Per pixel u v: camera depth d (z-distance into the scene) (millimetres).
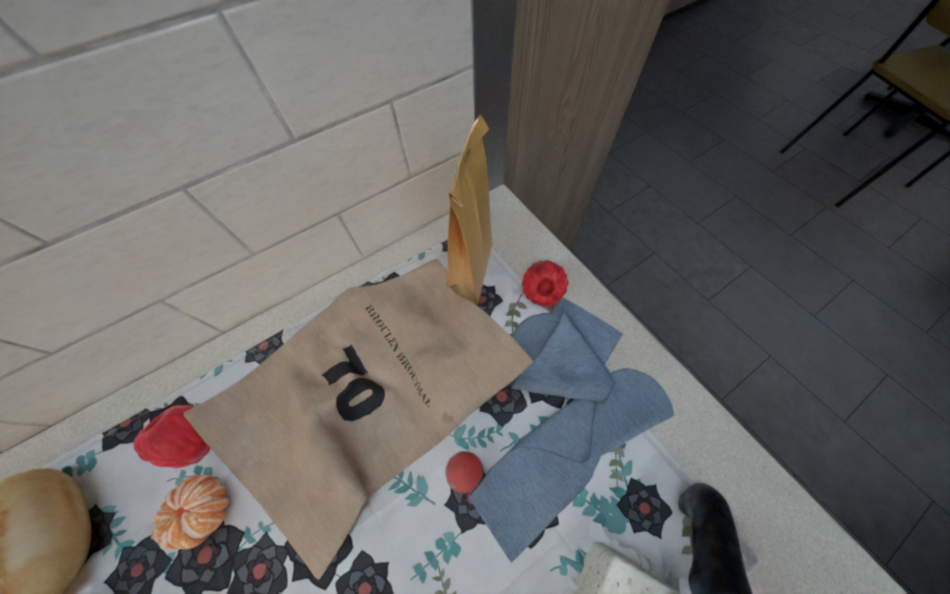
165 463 334
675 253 1548
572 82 686
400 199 438
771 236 1582
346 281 459
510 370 368
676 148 1858
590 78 709
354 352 391
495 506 336
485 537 326
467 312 387
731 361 1318
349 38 272
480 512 334
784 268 1503
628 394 382
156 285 333
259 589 311
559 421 364
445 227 498
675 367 399
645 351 408
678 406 379
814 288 1456
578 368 387
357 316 404
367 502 340
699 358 1325
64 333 316
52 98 206
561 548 321
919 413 1221
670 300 1441
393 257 476
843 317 1393
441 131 394
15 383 325
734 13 2489
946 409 1226
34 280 271
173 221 298
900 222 1607
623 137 1905
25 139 212
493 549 322
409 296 431
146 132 243
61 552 295
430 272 451
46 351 319
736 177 1754
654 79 2143
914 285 1455
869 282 1465
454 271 386
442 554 321
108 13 194
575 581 307
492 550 322
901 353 1321
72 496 323
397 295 426
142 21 204
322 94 291
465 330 383
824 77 2124
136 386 399
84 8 188
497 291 446
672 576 310
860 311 1404
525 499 337
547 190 958
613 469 351
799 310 1411
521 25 524
